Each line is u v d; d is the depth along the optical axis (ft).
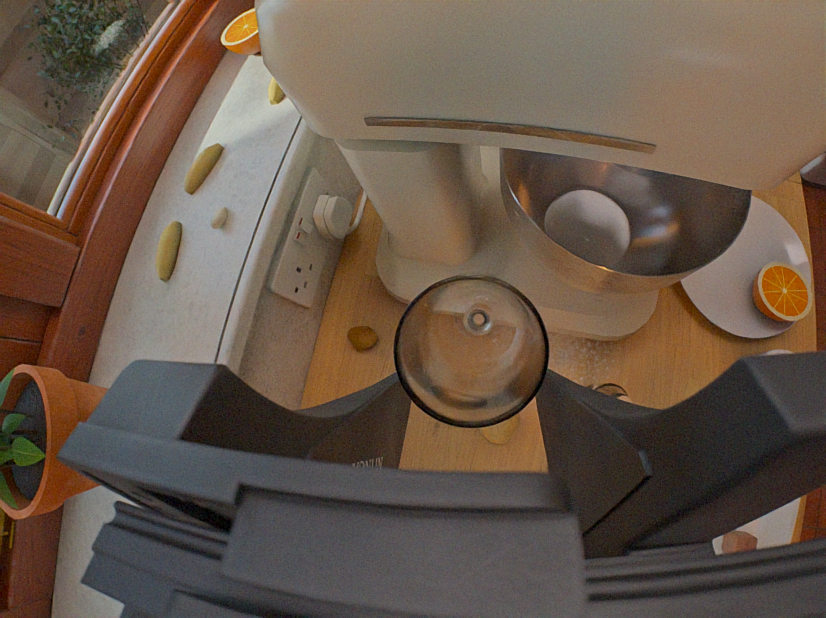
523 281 1.238
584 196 1.227
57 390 0.626
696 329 1.173
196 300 0.991
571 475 0.298
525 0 0.348
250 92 1.185
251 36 1.113
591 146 0.545
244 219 1.022
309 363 1.484
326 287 1.519
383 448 0.352
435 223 1.048
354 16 0.416
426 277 1.316
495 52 0.419
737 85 0.339
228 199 1.060
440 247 1.227
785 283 1.009
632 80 0.390
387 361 1.400
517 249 1.270
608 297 1.161
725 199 0.795
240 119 1.153
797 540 0.897
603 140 0.512
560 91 0.448
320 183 1.254
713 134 0.421
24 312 0.845
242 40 1.118
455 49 0.430
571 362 1.254
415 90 0.519
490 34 0.398
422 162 0.758
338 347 1.456
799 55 0.277
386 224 1.163
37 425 0.624
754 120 0.368
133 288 1.074
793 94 0.315
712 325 1.161
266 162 1.062
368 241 1.543
